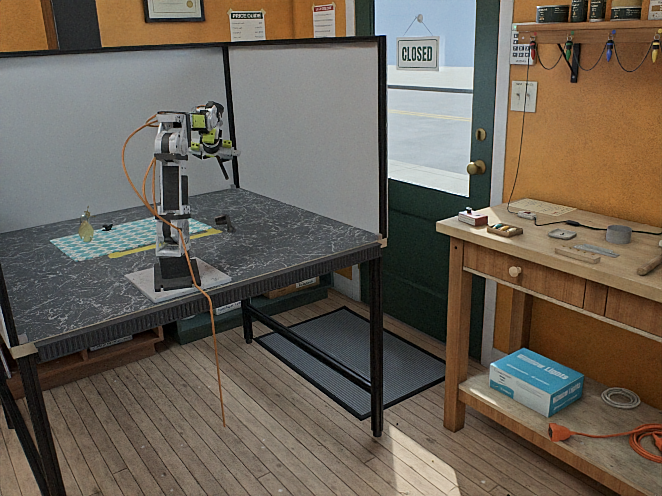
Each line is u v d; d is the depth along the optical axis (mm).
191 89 2599
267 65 2412
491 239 1910
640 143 1964
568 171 2207
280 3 3363
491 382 2218
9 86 2170
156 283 1674
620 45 1944
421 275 3019
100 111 2389
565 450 1902
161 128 1697
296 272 1815
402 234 3069
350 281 3540
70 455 2269
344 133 2115
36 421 1477
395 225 3099
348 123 2084
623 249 1769
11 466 2215
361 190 2111
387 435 2325
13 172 2249
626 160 2016
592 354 2295
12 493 2077
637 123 1957
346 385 2664
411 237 3017
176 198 1696
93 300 1635
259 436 2347
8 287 1746
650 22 1659
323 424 2407
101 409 2556
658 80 1871
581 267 1663
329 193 2270
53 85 2260
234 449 2276
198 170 2714
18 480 2141
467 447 2238
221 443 2313
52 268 1886
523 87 2278
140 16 2938
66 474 2166
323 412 2485
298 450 2258
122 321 1510
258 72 2479
